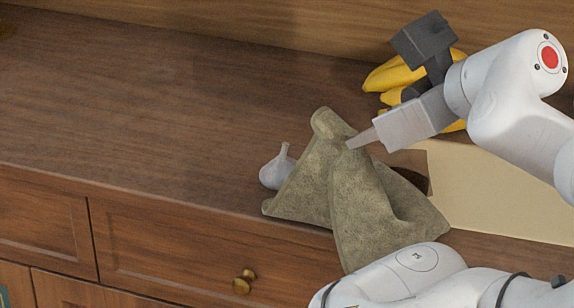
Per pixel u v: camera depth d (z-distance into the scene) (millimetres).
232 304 1912
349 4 2100
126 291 2001
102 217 1935
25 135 1998
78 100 2082
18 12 2373
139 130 1992
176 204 1827
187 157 1919
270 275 1857
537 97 1383
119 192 1862
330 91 2063
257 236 1823
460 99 1472
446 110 1504
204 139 1960
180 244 1902
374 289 1263
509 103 1356
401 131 1526
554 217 1741
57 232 2002
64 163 1923
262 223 1777
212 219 1812
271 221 1772
